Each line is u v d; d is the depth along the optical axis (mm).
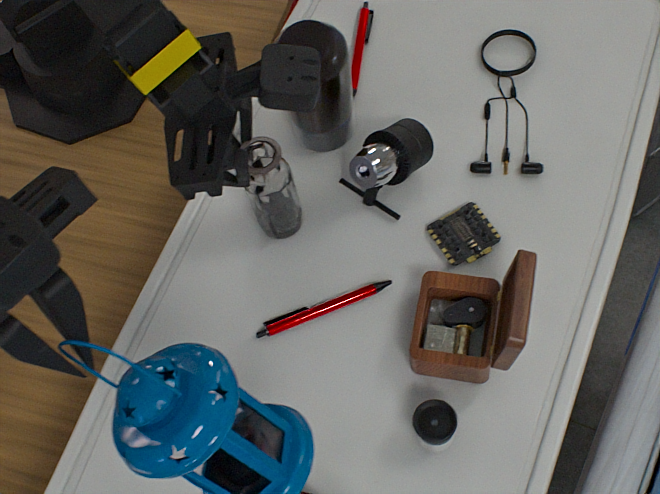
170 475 642
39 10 1171
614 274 1896
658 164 1778
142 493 887
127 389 643
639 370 869
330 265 969
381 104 1050
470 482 853
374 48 1086
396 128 963
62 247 1200
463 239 956
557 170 985
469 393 890
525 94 1032
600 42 1050
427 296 906
